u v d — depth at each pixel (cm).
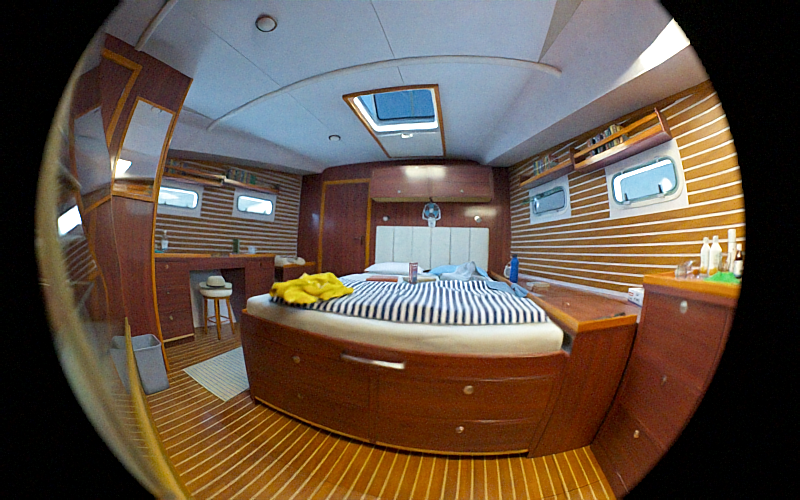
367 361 69.8
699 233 34.7
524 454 56.3
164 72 73.3
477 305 88.6
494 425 60.0
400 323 80.8
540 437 53.9
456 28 83.2
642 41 28.0
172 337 114.4
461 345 69.4
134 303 72.5
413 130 208.2
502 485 42.2
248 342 90.0
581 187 131.7
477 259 252.7
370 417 72.4
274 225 288.0
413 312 81.8
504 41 83.9
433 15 76.8
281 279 286.2
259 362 87.8
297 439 71.2
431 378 68.2
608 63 54.8
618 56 46.5
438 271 224.2
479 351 67.6
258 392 87.8
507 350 65.1
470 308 82.5
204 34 65.9
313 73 124.8
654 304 39.9
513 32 75.5
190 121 143.1
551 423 53.4
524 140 161.6
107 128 47.3
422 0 68.1
